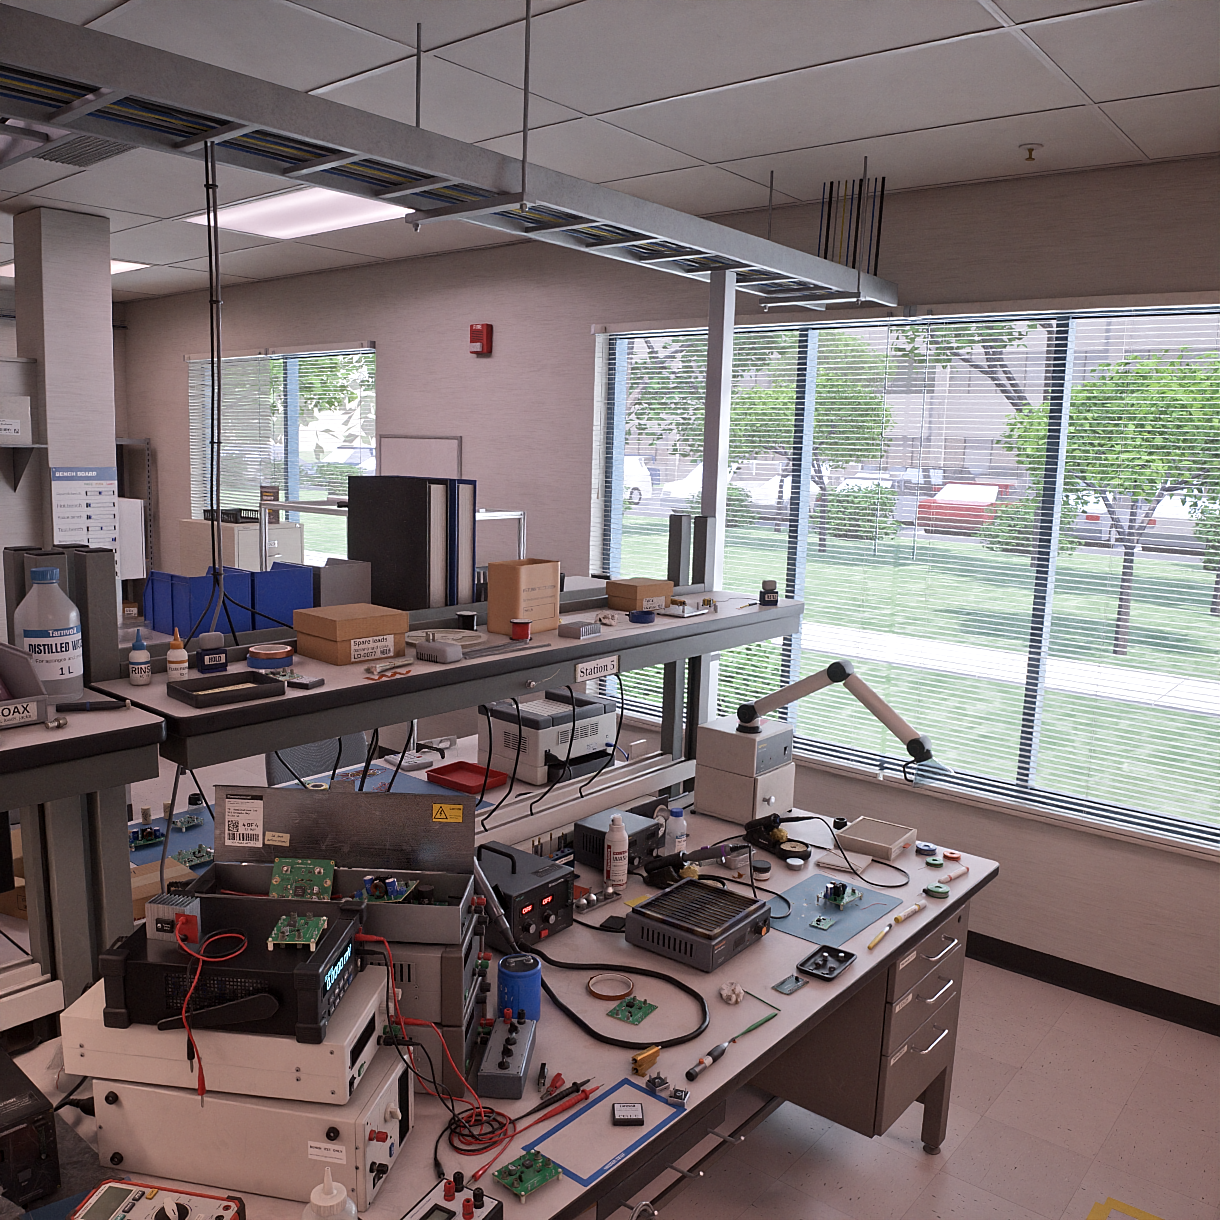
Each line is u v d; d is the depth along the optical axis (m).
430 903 1.652
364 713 1.780
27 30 1.426
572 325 4.761
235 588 2.151
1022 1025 3.373
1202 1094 2.994
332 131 1.829
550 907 2.126
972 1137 2.796
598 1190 1.427
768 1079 2.532
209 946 1.380
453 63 2.573
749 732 2.822
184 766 1.544
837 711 4.081
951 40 2.313
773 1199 2.543
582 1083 1.636
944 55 2.414
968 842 3.810
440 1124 1.539
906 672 3.889
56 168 3.646
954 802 3.830
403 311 5.485
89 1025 1.368
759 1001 1.925
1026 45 2.317
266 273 5.974
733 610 2.708
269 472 6.400
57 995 1.715
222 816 1.706
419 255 5.281
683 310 4.370
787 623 2.852
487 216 2.498
